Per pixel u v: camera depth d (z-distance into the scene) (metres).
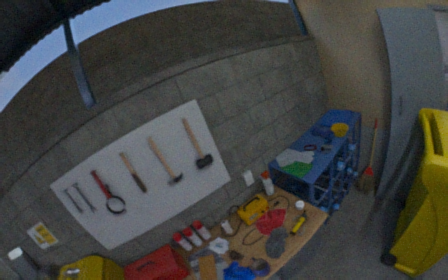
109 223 0.755
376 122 1.164
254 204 1.082
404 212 0.663
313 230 0.790
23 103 1.085
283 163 1.226
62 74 1.426
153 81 0.790
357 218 1.231
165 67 2.187
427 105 0.491
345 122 1.243
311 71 1.435
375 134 1.205
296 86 1.338
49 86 1.338
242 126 1.122
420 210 0.329
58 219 0.586
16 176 0.390
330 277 0.848
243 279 0.675
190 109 0.899
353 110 1.415
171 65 2.223
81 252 0.667
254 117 1.159
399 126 0.822
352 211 1.351
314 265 1.063
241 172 1.192
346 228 1.220
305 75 1.388
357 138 1.420
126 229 0.813
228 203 1.191
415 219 0.359
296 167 1.116
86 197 0.673
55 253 0.535
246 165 1.204
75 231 0.653
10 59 0.280
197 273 0.796
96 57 1.656
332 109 1.551
